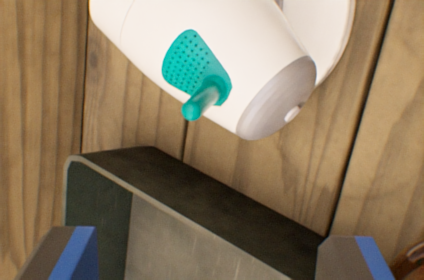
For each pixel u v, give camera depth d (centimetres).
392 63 29.8
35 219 44.8
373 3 29.4
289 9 30.5
